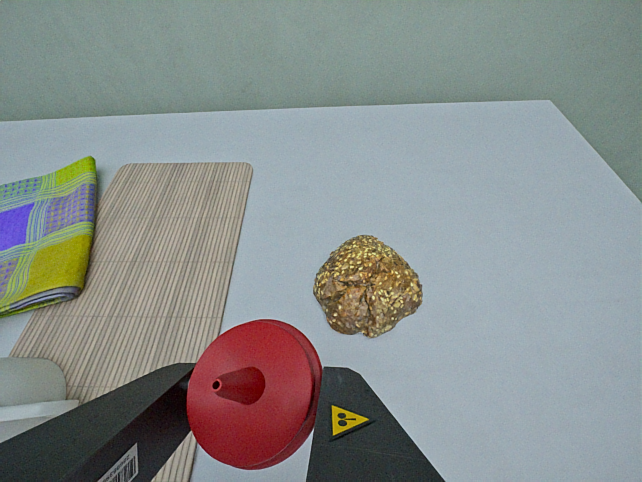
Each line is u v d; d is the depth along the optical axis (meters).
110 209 0.356
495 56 0.504
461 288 0.290
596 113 0.617
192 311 0.278
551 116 0.455
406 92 0.564
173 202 0.360
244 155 0.415
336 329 0.261
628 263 0.302
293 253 0.318
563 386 0.238
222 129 0.452
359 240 0.290
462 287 0.291
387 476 0.056
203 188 0.373
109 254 0.318
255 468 0.091
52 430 0.071
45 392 0.222
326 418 0.074
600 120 0.633
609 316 0.270
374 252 0.274
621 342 0.257
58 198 0.358
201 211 0.351
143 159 0.415
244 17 0.442
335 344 0.262
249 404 0.087
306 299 0.287
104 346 0.261
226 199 0.361
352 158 0.406
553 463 0.209
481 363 0.250
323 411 0.078
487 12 0.443
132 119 0.474
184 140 0.438
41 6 0.419
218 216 0.346
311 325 0.272
